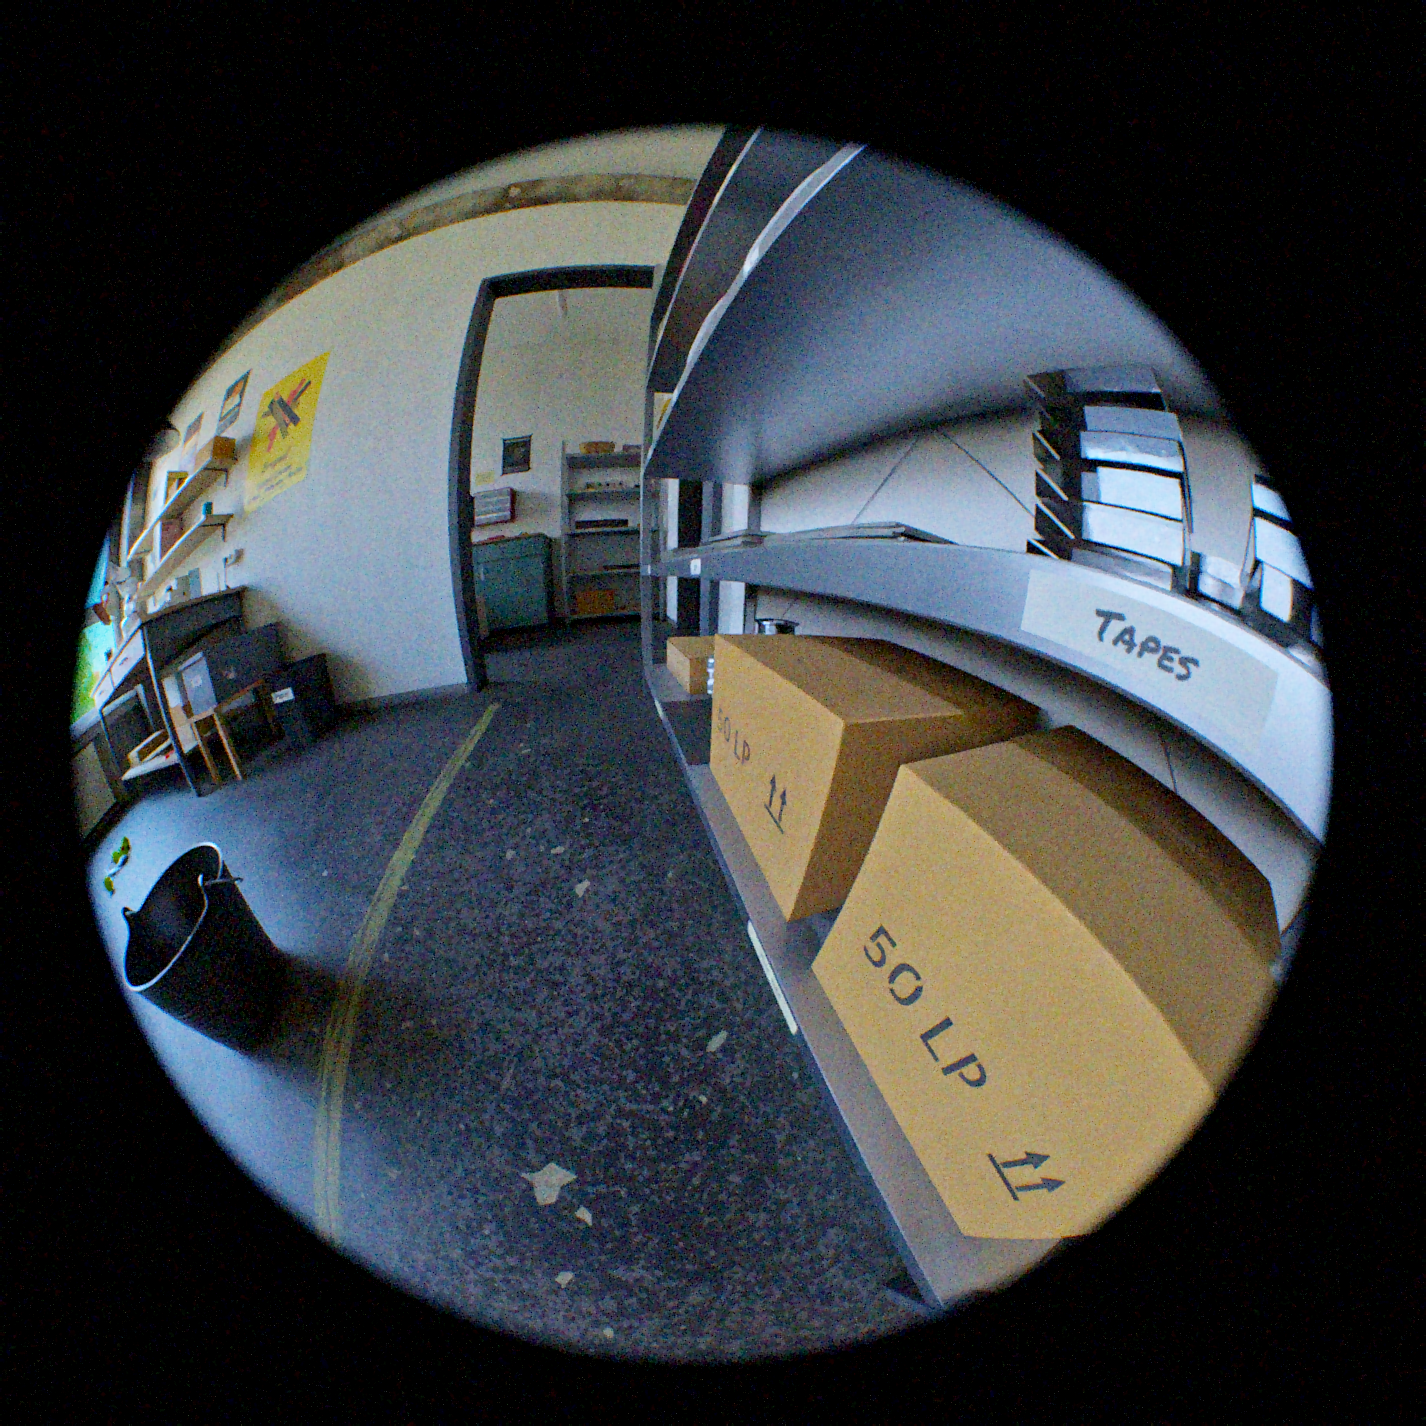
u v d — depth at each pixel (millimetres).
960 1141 84
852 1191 132
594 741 1014
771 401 419
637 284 656
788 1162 181
